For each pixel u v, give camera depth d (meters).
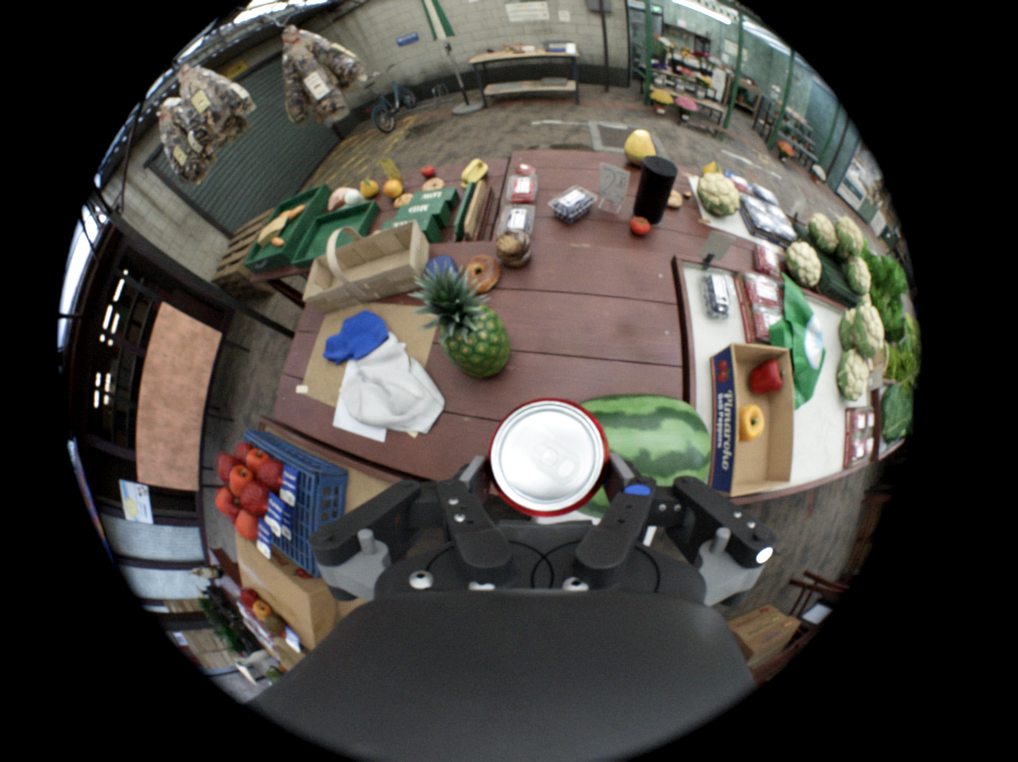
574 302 0.576
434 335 0.624
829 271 0.367
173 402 1.189
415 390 0.574
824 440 0.296
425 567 0.054
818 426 0.320
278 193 2.799
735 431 0.347
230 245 2.186
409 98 3.204
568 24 1.621
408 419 0.550
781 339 0.377
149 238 0.950
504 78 2.880
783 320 0.371
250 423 1.848
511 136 2.285
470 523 0.070
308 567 0.417
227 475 0.398
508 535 0.069
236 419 1.922
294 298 1.480
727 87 1.715
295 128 2.549
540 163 0.843
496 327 0.444
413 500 0.097
